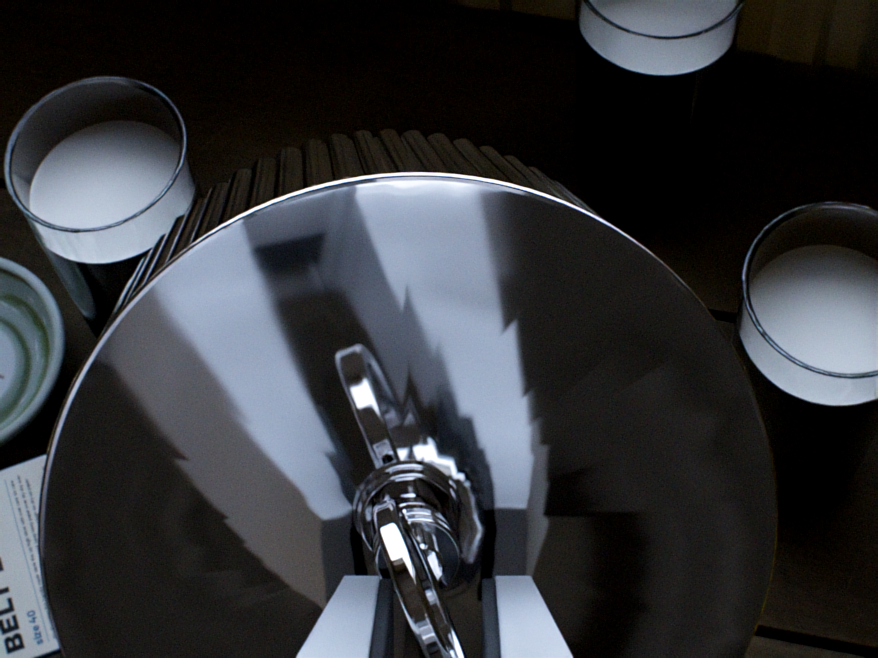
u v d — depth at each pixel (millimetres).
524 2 746
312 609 235
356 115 705
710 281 658
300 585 234
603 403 230
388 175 216
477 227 220
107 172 564
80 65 727
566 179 685
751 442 231
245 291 219
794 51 723
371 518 234
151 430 223
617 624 238
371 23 730
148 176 562
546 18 752
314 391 226
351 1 771
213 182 692
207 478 227
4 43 736
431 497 234
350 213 218
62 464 221
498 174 234
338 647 194
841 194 675
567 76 711
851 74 733
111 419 221
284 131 703
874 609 588
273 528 231
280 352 223
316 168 239
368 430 229
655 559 236
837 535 603
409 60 719
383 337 225
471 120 701
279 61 722
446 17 770
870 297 526
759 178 681
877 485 612
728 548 236
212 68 722
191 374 222
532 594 215
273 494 230
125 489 224
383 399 228
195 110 711
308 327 223
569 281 224
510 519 235
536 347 227
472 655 239
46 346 641
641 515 235
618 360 228
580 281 224
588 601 238
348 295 222
